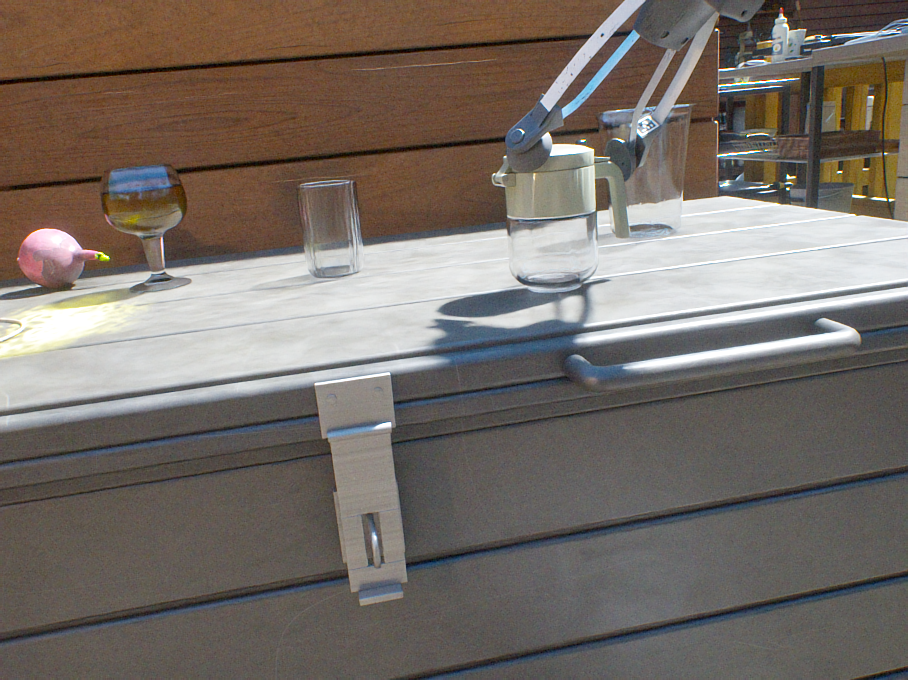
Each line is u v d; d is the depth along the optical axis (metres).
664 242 0.849
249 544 0.555
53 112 1.063
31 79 1.112
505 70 1.166
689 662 0.663
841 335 0.533
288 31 1.094
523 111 1.187
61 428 0.486
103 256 0.897
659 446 0.601
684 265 0.725
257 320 0.662
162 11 1.057
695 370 0.513
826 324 0.562
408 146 1.169
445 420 0.556
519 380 0.540
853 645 0.694
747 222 0.929
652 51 1.202
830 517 0.651
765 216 0.961
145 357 0.578
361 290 0.745
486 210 1.217
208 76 1.089
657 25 0.548
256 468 0.542
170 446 0.503
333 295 0.734
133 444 0.501
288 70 1.107
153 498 0.533
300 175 1.148
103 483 0.519
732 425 0.609
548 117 0.579
